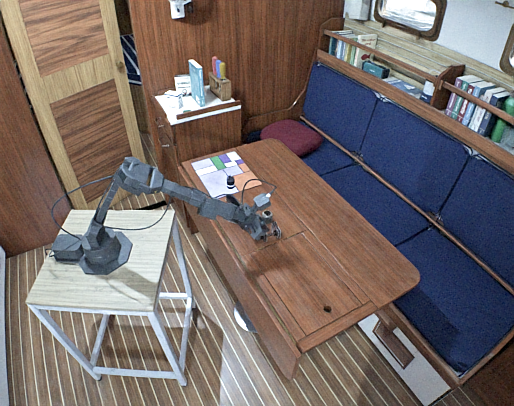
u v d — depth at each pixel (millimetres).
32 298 1043
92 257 1129
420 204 1795
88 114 1995
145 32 1707
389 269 1200
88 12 1687
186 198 1043
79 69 1815
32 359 1579
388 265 1214
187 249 2196
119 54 1973
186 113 1728
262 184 1560
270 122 2481
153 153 3033
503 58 1371
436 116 1609
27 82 1610
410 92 1829
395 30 1879
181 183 1729
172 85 1976
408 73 1914
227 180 1497
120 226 1310
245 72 2159
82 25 1698
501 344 1109
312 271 1195
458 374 1221
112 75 2005
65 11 1585
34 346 1635
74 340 1684
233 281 1381
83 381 1520
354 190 1962
